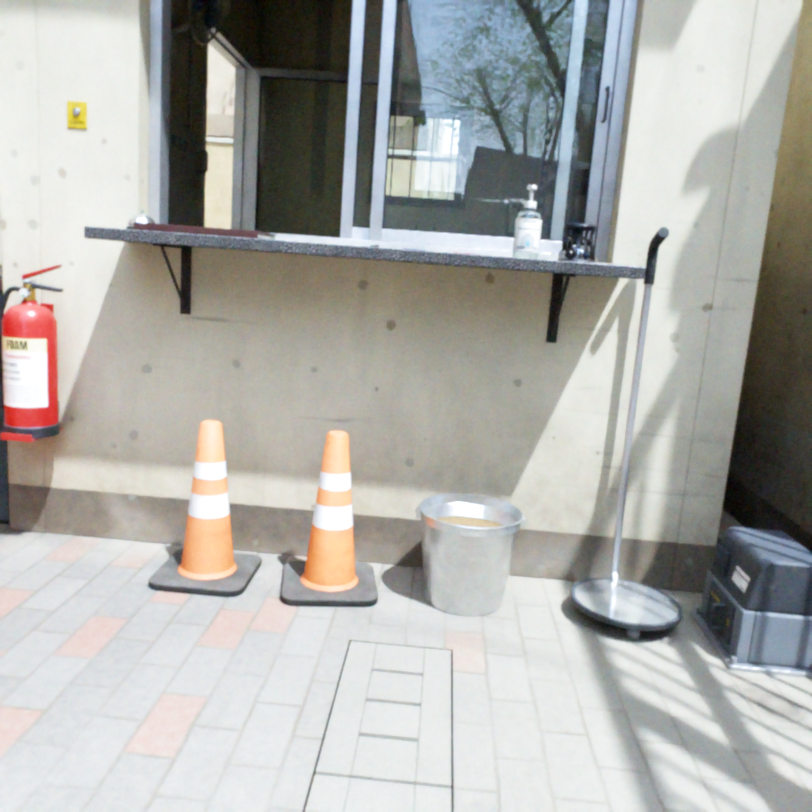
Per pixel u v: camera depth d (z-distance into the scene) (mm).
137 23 2094
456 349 2207
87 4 2093
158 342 2256
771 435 2802
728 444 2210
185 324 2242
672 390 2191
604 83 2138
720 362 2168
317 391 2255
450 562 1990
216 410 2284
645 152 2076
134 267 2219
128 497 2353
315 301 2206
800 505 2538
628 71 2111
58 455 2341
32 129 2164
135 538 2377
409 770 1386
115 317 2250
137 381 2282
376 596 2059
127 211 2191
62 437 2330
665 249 2120
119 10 2091
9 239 2226
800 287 2668
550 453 2247
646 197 2098
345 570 2089
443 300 2183
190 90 3318
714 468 2226
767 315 2923
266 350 2241
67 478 2353
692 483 2238
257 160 4333
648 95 2049
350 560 2104
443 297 2182
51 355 2169
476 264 1895
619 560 2295
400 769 1387
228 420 2288
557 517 2282
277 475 2310
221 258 2199
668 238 2114
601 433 2227
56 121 2156
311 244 1910
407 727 1516
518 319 2180
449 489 2286
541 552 2305
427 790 1336
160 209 2266
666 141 2068
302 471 2303
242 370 2257
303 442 2286
